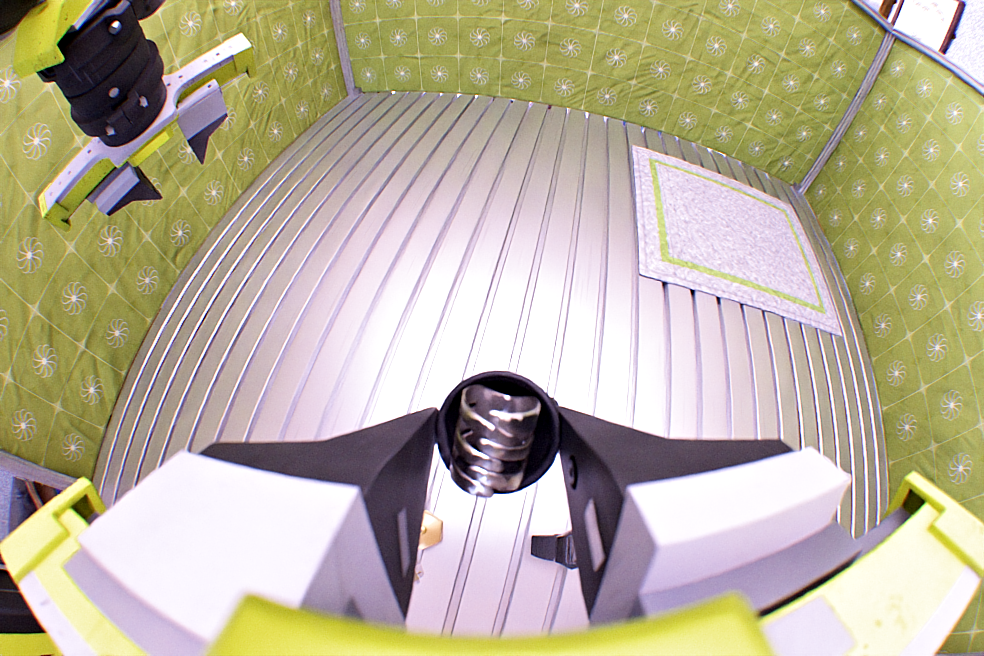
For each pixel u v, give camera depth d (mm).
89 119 61
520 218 494
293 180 541
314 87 610
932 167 214
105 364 279
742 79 499
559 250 465
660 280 447
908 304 309
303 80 564
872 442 318
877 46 236
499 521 293
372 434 67
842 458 311
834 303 459
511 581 272
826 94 416
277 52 451
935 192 220
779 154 608
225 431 311
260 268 432
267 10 363
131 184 127
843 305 458
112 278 279
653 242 480
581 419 82
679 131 674
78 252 207
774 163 635
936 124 172
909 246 304
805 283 469
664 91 600
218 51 124
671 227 502
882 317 377
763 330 416
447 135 635
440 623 237
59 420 180
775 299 443
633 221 524
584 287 435
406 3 523
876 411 345
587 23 514
